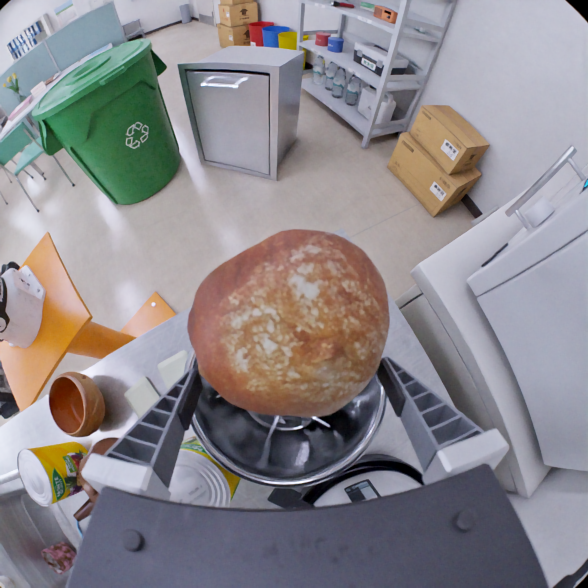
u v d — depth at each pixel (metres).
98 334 0.654
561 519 0.122
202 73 0.862
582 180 0.152
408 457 0.268
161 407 0.105
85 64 0.701
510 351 0.280
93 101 0.654
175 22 2.909
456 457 0.063
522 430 0.268
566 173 0.491
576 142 0.492
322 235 0.104
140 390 0.281
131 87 0.756
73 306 0.420
